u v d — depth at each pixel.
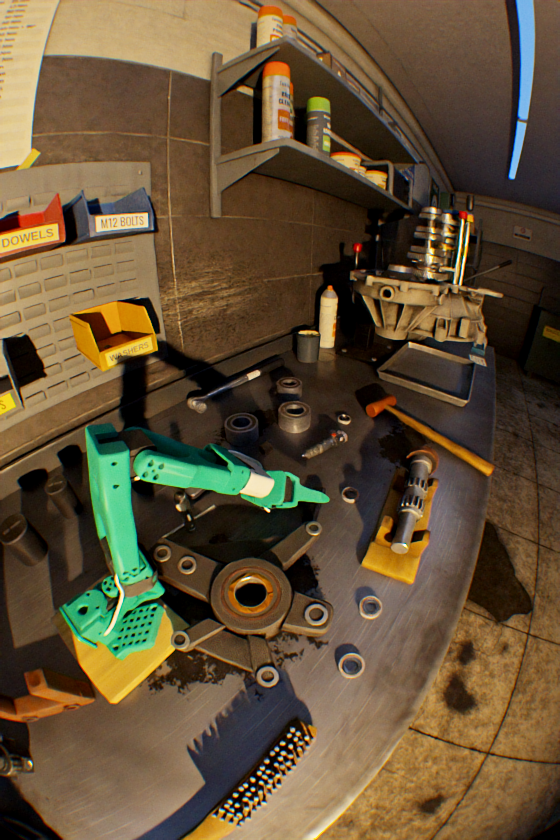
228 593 0.284
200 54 0.342
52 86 0.192
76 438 0.521
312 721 0.180
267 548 0.355
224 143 0.535
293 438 0.608
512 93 0.601
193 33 0.286
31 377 0.412
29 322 0.382
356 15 0.419
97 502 0.200
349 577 0.340
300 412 0.656
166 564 0.314
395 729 0.158
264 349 0.934
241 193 0.648
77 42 0.152
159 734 0.152
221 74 0.390
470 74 0.614
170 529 0.404
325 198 0.927
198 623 0.257
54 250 0.370
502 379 2.984
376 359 0.965
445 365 0.965
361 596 0.314
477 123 1.115
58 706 0.131
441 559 0.347
